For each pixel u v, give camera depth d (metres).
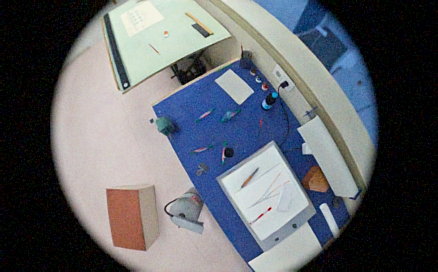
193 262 1.255
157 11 0.944
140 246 1.001
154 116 1.659
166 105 0.871
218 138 0.819
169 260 1.257
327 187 0.669
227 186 0.703
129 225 1.048
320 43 6.064
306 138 0.688
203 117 0.839
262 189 0.696
